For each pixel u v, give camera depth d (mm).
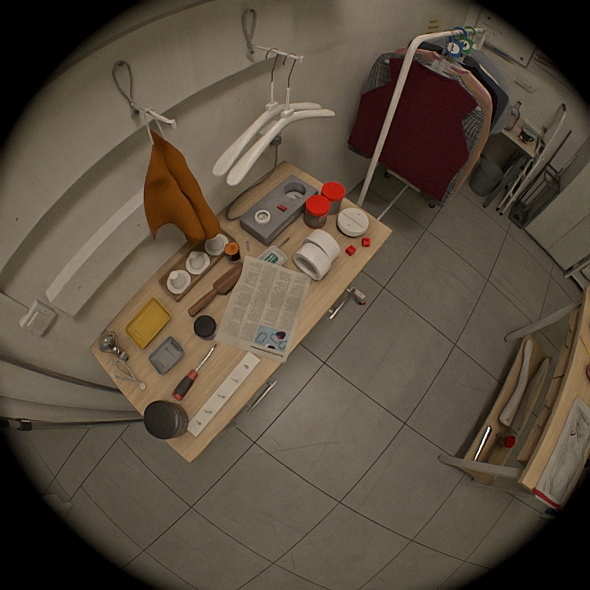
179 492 1349
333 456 1512
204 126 677
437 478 1470
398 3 759
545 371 1544
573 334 1029
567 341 1053
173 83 451
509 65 1420
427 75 787
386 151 1214
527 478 728
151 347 839
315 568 1212
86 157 406
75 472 1266
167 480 1368
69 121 319
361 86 1146
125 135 453
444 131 938
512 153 2081
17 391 540
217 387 816
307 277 948
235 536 1274
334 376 1681
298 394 1631
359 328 1792
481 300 1920
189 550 1190
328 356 1721
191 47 407
